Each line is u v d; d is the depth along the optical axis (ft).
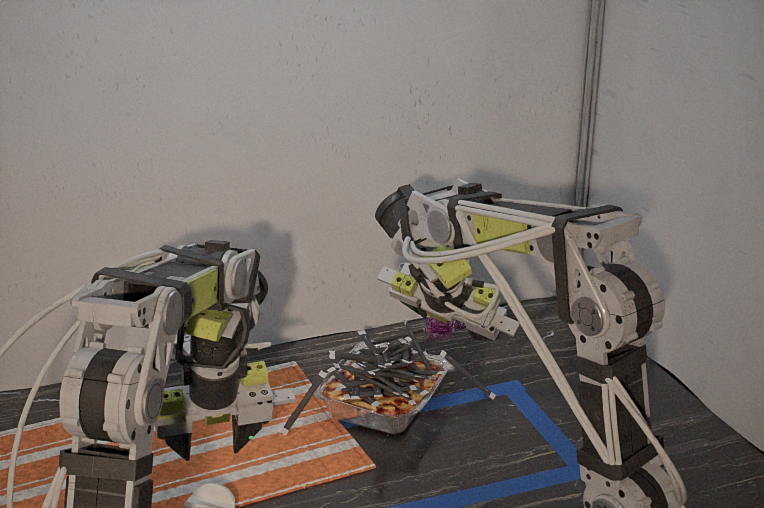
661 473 3.842
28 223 5.352
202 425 5.374
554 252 3.644
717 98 5.149
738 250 5.143
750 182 4.990
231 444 5.227
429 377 5.481
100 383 3.143
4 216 5.300
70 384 3.157
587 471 3.843
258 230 5.808
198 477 4.989
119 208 5.510
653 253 5.829
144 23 5.175
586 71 6.091
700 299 5.517
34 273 5.466
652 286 3.608
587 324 3.638
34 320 3.568
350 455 5.150
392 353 5.574
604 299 3.589
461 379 5.803
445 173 6.084
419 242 4.338
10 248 5.374
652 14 5.530
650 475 3.824
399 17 5.605
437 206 4.156
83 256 5.533
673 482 3.666
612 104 6.024
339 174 5.857
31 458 5.115
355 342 6.162
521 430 5.368
